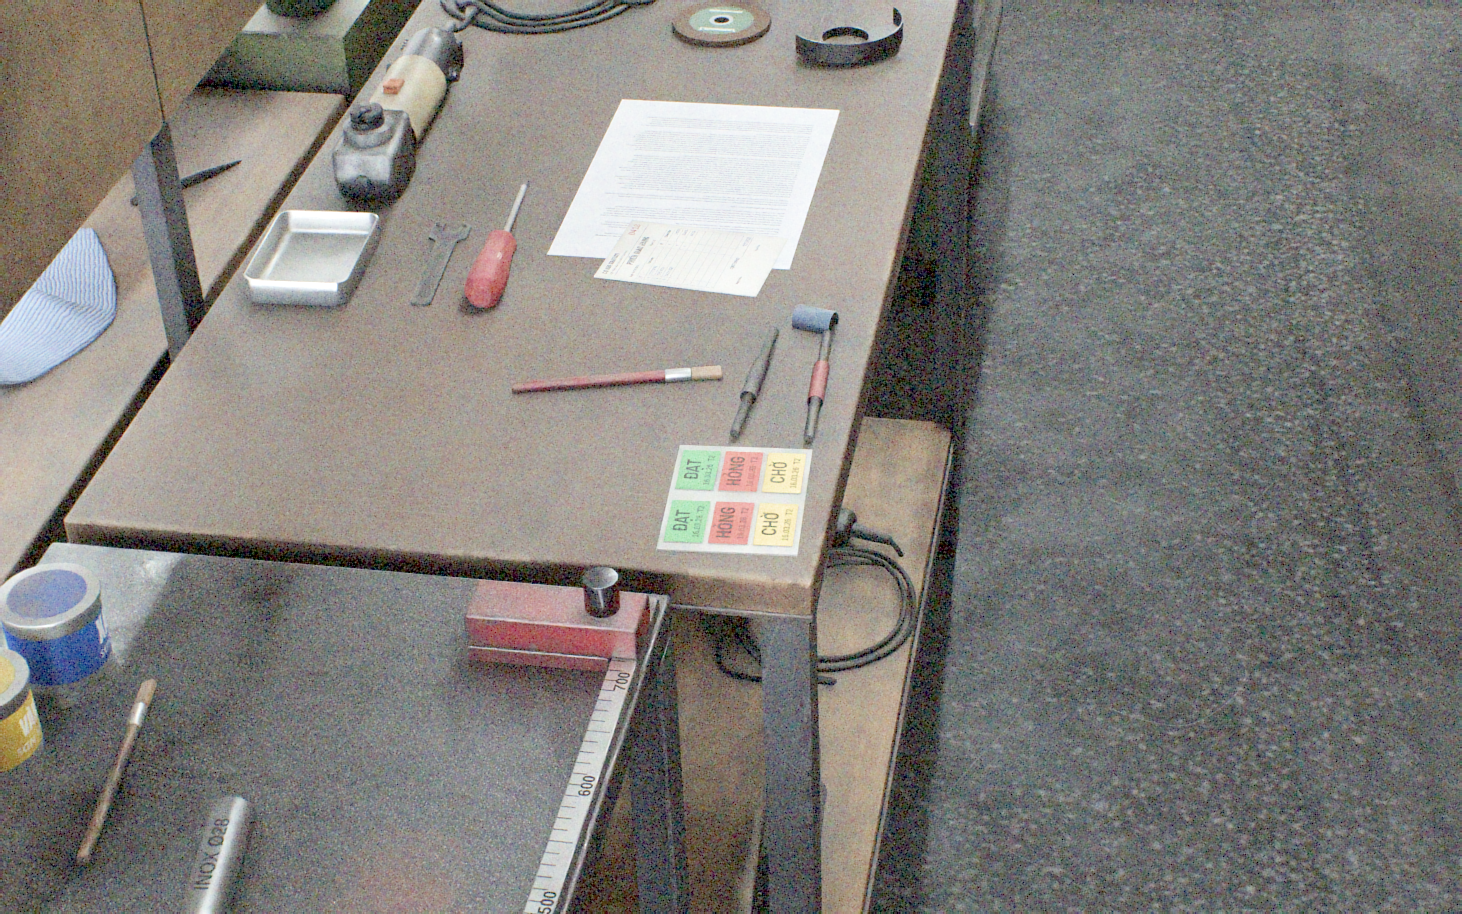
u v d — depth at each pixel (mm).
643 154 2147
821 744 2468
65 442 1889
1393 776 2671
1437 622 2890
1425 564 2984
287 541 1687
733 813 2388
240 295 1969
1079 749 2727
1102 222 3729
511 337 1898
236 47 2410
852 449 1789
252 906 1389
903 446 2910
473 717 1519
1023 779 2690
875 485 2844
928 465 2874
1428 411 3262
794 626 1650
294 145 2299
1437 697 2777
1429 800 2637
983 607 2948
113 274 2106
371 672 1560
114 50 1754
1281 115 4002
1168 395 3320
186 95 1889
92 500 1734
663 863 1765
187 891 1368
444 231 2039
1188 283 3567
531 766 1478
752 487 1709
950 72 2677
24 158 1628
